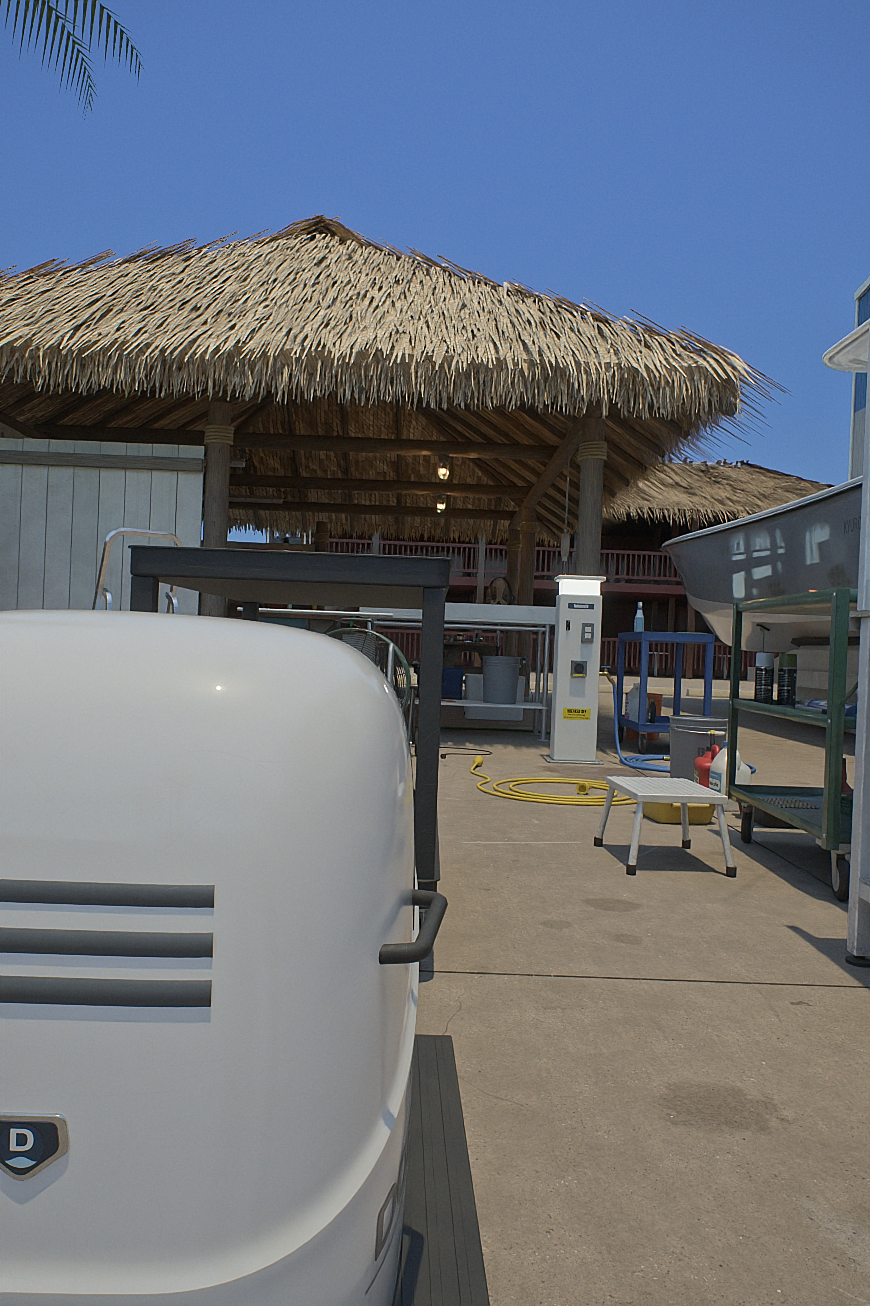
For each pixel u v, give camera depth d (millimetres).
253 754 732
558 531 13834
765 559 9319
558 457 8775
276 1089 719
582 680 5867
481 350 6277
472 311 7149
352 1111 790
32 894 693
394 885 867
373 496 14116
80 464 7038
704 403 6409
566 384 6439
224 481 7124
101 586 4643
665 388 6480
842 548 7583
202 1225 702
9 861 698
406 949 832
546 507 13087
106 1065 692
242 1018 706
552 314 7275
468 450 9378
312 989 738
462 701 7518
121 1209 694
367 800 800
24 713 727
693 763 4879
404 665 5628
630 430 8049
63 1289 687
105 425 10180
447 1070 1521
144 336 6180
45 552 7103
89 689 741
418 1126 1340
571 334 6743
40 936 691
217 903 704
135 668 757
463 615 7187
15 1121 687
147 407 10632
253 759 730
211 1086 700
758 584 9546
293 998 726
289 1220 734
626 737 7743
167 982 695
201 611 7129
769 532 9187
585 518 7137
